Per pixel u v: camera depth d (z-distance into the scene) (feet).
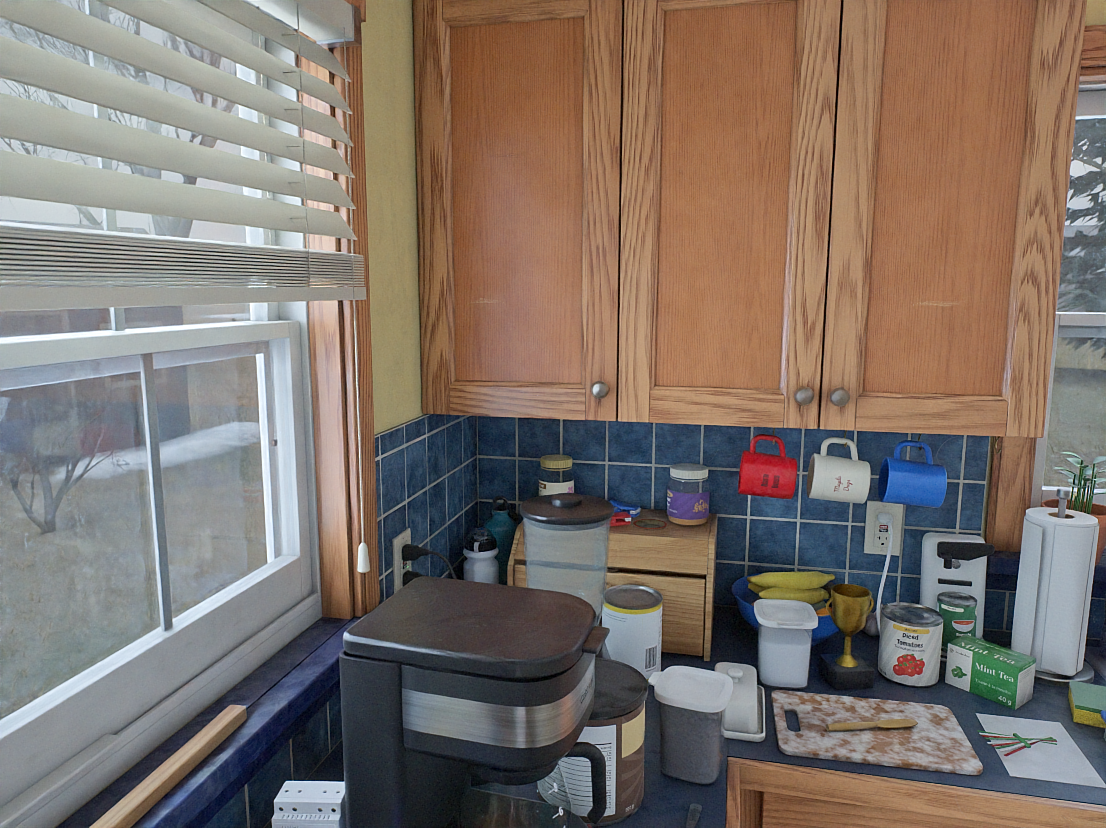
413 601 3.158
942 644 5.013
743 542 5.762
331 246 3.930
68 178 2.256
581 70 4.562
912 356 4.392
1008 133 4.124
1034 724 4.284
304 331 4.011
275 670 3.666
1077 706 4.293
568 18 4.535
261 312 3.930
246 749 3.091
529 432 6.006
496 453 6.092
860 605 4.583
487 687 2.699
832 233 4.361
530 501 4.235
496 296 4.879
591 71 4.521
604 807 3.115
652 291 4.633
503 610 3.071
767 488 4.790
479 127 4.745
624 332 4.703
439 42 4.692
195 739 3.001
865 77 4.208
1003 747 4.052
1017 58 4.065
